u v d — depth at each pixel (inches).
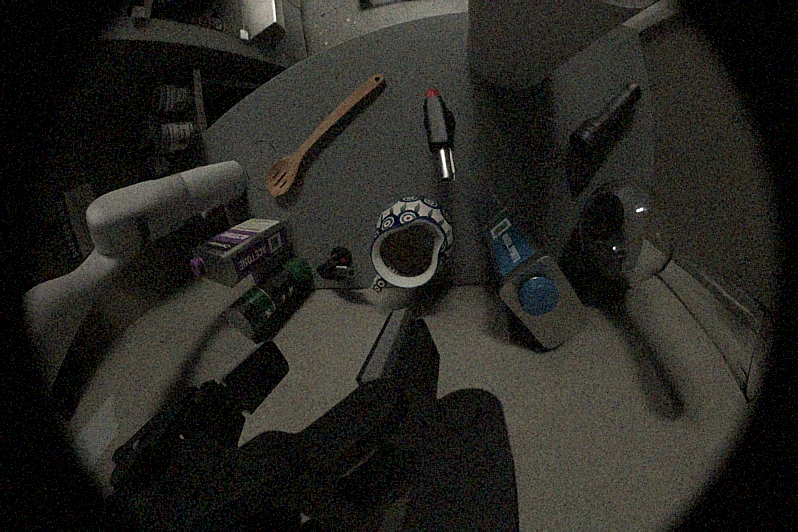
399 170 12.73
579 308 7.03
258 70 25.57
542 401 6.91
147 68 8.78
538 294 6.47
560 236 12.17
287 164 13.52
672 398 3.83
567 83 7.71
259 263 13.68
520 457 5.23
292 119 12.22
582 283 12.58
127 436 4.34
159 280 26.13
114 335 15.49
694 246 8.10
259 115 12.35
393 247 14.13
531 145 10.19
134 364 10.91
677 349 5.36
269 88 11.19
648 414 4.08
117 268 6.06
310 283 18.99
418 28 8.10
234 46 17.12
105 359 10.87
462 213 13.16
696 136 5.41
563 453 4.72
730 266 4.33
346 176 13.60
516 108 9.40
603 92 7.13
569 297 6.94
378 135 11.91
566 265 12.93
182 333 15.60
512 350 9.76
